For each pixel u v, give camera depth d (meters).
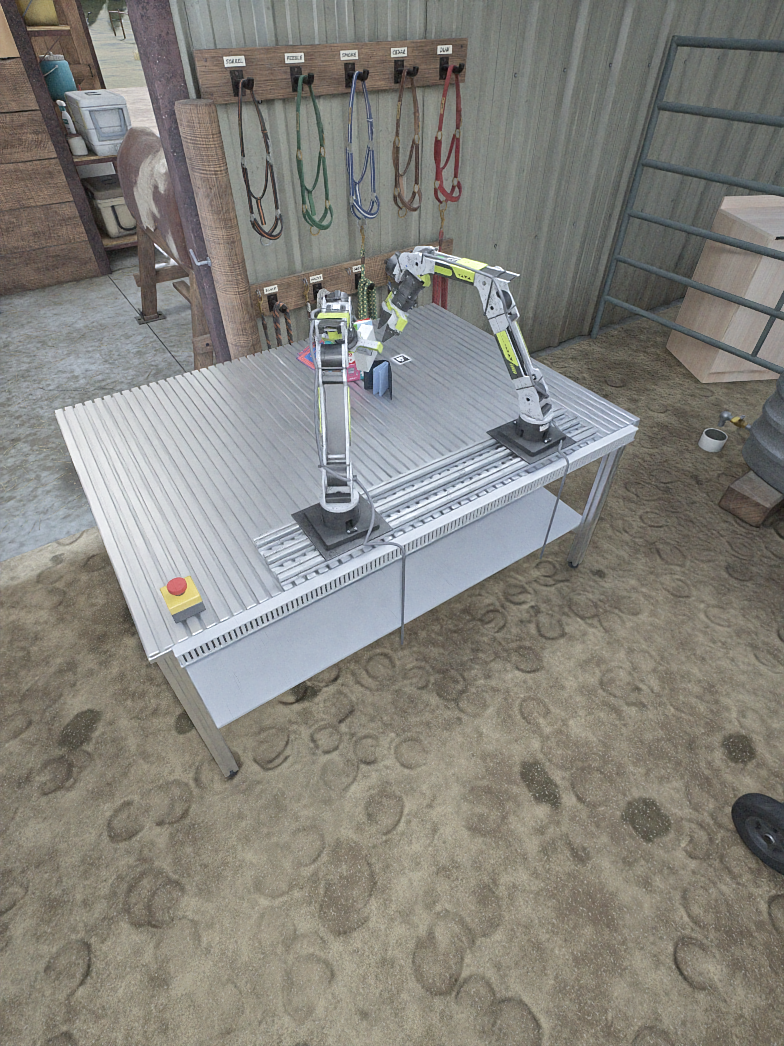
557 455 1.565
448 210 2.527
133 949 1.324
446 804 1.559
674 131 3.022
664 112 2.932
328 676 1.856
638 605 2.066
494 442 1.568
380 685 1.830
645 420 2.969
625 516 2.420
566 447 1.537
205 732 1.392
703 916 1.366
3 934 1.347
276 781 1.607
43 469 2.683
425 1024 1.225
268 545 1.295
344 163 2.137
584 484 2.581
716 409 3.044
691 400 3.113
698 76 2.917
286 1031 1.218
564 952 1.316
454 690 1.816
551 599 2.088
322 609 1.773
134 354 3.550
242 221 2.047
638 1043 1.201
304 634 1.704
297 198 2.116
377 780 1.608
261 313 2.253
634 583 2.143
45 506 2.486
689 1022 1.225
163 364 3.451
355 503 1.243
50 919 1.368
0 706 1.783
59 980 1.283
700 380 3.263
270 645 1.675
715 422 2.951
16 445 2.829
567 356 3.503
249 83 1.670
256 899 1.397
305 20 1.794
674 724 1.727
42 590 2.133
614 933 1.342
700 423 2.945
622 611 2.046
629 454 2.748
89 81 6.439
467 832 1.506
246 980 1.281
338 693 1.810
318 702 1.787
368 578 1.867
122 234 4.755
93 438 1.635
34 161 3.909
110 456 1.570
